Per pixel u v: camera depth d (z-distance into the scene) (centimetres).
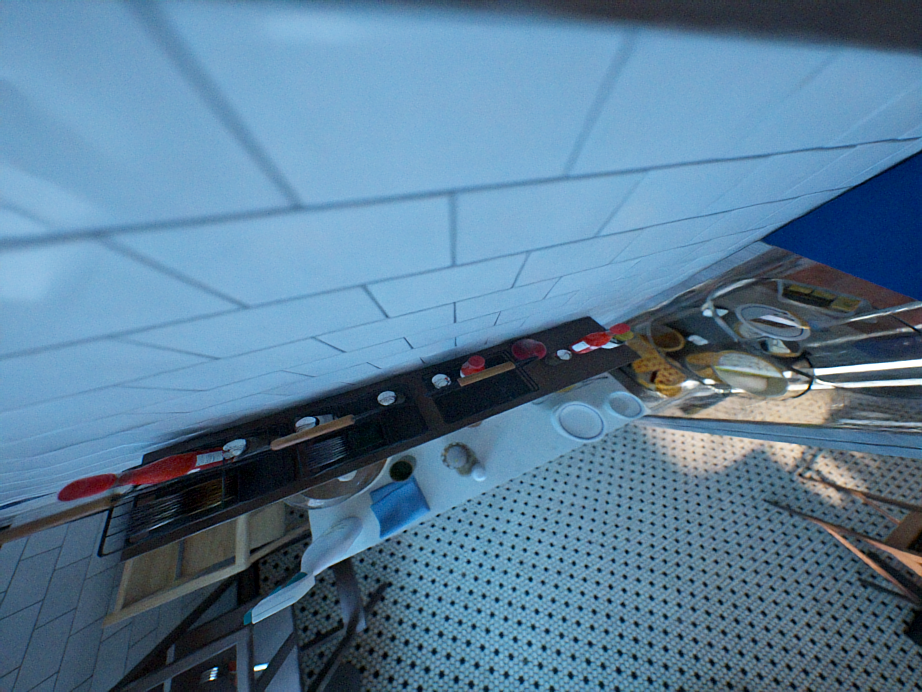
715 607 107.8
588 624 103.5
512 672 94.9
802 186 29.0
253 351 21.4
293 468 39.3
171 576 75.4
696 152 16.2
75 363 15.0
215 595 83.8
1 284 9.4
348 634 84.0
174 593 65.8
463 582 110.6
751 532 125.4
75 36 5.3
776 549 121.3
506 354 56.4
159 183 8.1
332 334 23.3
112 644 67.7
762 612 107.2
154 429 31.7
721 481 140.4
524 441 80.3
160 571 73.8
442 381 42.3
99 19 5.2
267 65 6.6
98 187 7.7
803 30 8.6
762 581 113.6
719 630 103.4
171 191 8.5
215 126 7.3
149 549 33.1
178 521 34.6
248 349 20.5
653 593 110.0
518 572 113.2
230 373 23.7
